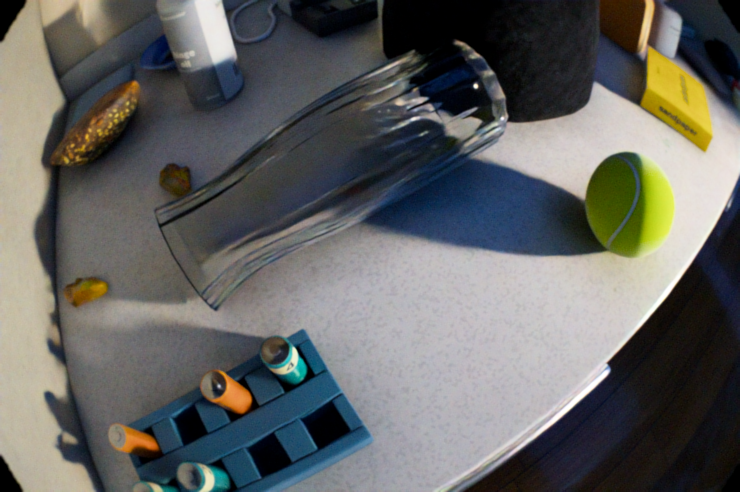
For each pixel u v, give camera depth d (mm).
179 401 179
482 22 229
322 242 254
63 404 184
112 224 275
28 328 180
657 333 1035
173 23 250
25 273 201
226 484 156
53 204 293
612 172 202
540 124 301
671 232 242
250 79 353
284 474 161
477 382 204
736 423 749
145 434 163
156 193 287
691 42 448
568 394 195
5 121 191
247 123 318
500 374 205
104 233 271
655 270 228
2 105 179
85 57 371
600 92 326
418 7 252
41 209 262
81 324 231
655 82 299
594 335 210
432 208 263
